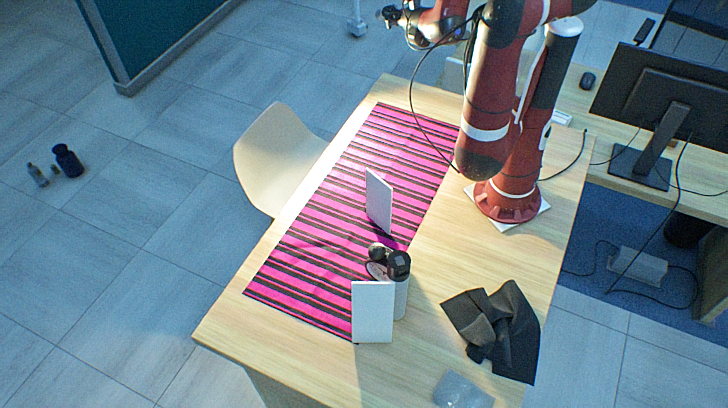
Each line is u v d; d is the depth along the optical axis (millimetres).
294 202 1560
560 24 1073
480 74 1000
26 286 2476
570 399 2145
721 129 1709
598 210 2773
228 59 3610
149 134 3139
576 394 2158
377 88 1895
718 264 2376
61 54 3660
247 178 1909
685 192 1897
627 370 2221
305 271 1408
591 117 2152
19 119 3229
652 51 1626
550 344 2298
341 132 1750
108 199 2818
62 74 3514
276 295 1362
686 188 1909
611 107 1837
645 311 2398
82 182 2896
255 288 1375
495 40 930
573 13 938
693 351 2273
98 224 2712
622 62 1695
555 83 1166
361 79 3468
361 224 1506
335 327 1305
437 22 1296
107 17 2976
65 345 2289
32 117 3240
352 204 1553
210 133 3143
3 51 3691
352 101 3327
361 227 1500
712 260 2461
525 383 1217
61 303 2420
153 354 2266
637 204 2800
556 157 1678
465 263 1426
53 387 2170
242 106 3298
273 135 2009
